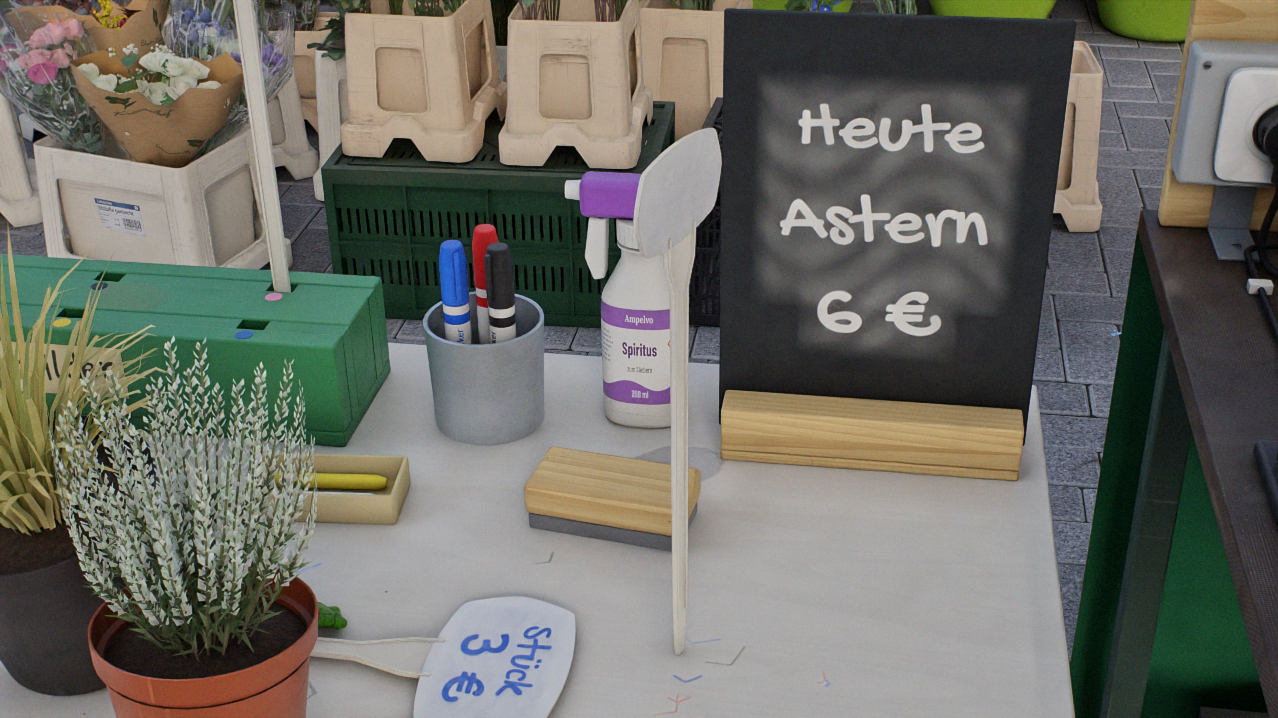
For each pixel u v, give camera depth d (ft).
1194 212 3.989
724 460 3.586
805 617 3.096
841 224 3.376
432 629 3.079
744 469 3.552
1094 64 10.674
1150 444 4.232
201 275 3.852
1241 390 3.313
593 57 9.121
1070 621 7.216
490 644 3.001
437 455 3.622
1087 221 10.806
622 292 3.557
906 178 3.306
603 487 3.299
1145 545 4.367
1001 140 3.235
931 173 3.292
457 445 3.658
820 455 3.541
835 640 3.034
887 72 3.203
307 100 12.520
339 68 11.062
